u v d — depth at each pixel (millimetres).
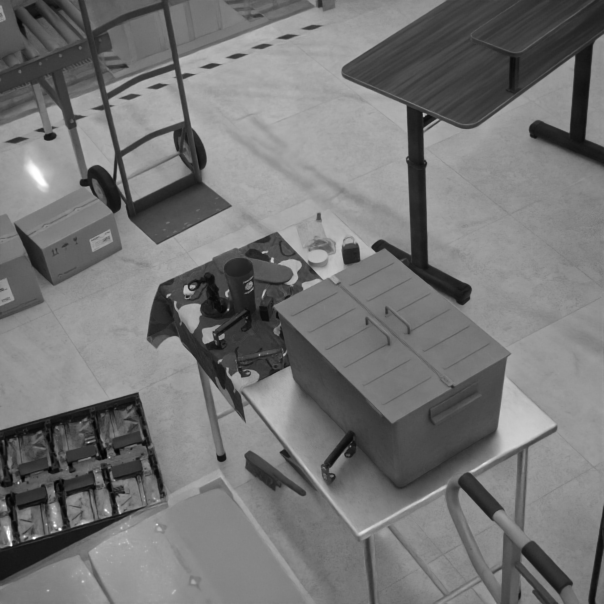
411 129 4046
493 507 2176
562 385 4029
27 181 5244
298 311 2884
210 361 3221
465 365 2696
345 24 6033
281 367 3115
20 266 4459
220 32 6082
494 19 3782
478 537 3594
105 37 4818
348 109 5438
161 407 4128
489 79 3939
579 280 4418
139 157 5303
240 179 5104
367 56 4124
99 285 4658
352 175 5050
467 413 2753
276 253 3477
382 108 5418
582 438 3846
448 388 2647
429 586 3480
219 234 4830
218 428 3813
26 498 3683
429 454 2760
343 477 2823
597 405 3947
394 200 4891
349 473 2830
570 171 4928
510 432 2880
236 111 5514
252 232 4820
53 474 3762
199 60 5898
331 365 2745
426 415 2650
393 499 2760
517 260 4536
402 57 4097
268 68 5778
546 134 5048
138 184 5147
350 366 2728
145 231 4881
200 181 5081
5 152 5436
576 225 4661
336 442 2908
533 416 2911
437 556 3556
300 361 2952
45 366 4339
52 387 4253
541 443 3847
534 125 5086
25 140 5497
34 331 4489
